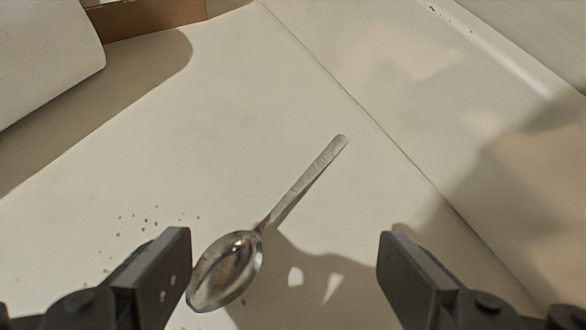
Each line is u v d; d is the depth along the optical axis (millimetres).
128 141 167
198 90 196
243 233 137
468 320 50
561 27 112
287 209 157
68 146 160
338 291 136
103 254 131
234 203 155
